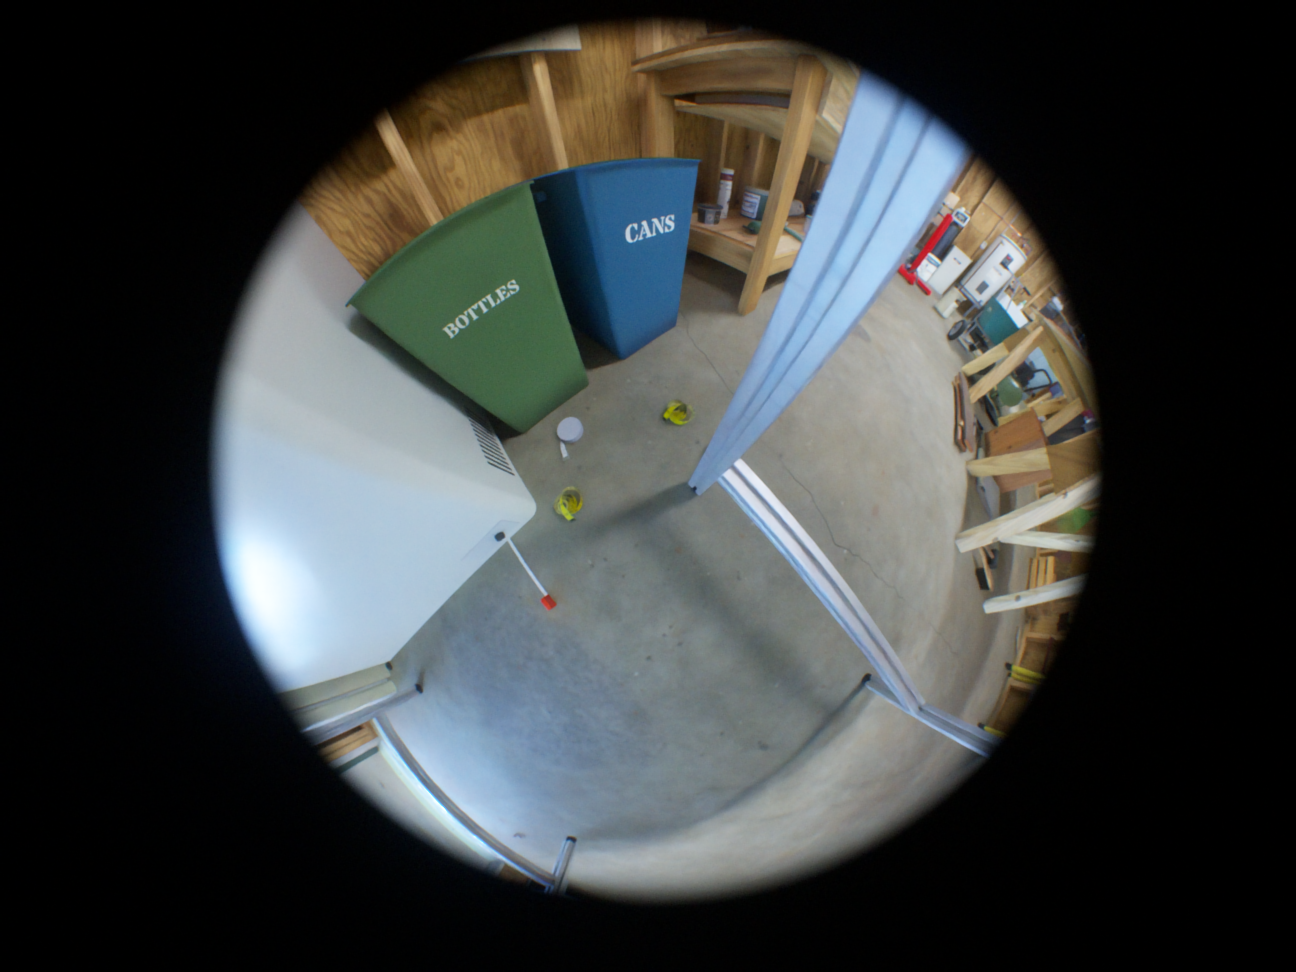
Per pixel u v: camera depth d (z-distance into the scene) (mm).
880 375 651
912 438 557
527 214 180
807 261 63
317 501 71
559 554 486
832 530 480
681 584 461
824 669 355
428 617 366
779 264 573
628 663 400
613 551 488
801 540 279
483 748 252
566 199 222
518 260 235
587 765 273
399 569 211
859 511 490
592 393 623
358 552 132
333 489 86
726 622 427
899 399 614
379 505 144
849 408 597
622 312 491
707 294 777
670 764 280
